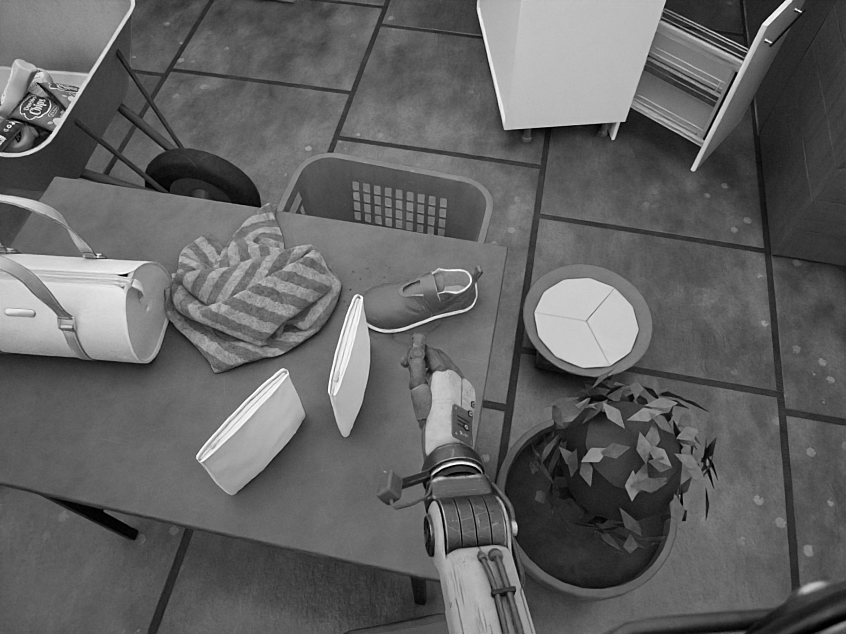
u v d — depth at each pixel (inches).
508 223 82.48
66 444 36.68
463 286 41.77
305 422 37.36
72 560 61.48
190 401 38.05
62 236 44.40
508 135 90.54
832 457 66.47
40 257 37.52
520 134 90.64
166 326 40.57
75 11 69.43
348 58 99.22
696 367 71.91
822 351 72.85
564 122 86.39
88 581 60.51
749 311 75.64
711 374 71.46
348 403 34.51
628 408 41.98
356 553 33.62
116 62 66.46
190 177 72.24
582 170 87.11
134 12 105.69
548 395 70.27
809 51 77.38
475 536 22.99
